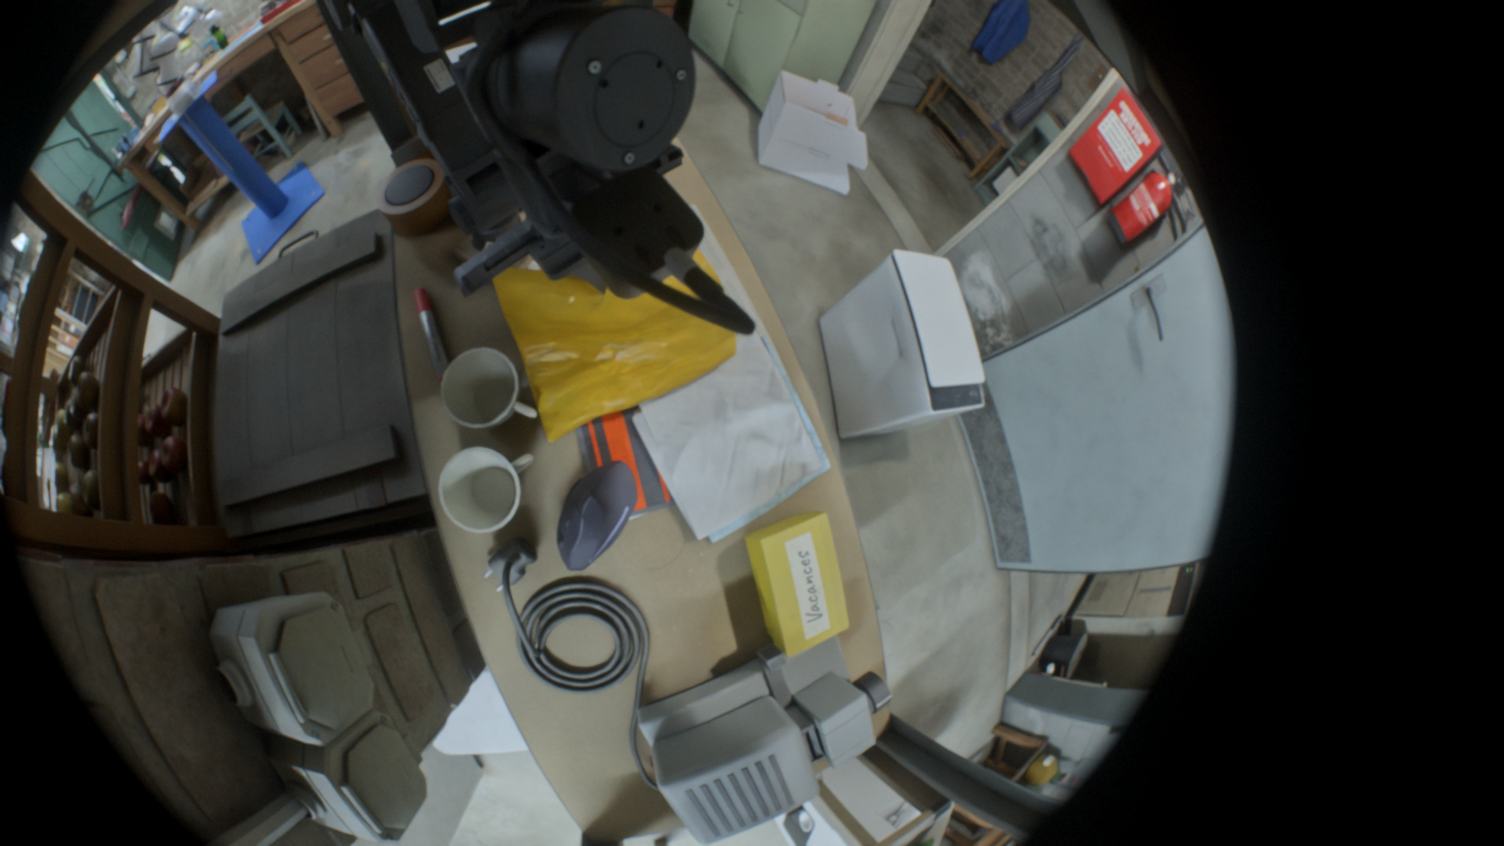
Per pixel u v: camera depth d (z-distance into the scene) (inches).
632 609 13.86
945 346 29.22
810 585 12.10
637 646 13.38
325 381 18.86
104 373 8.64
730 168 57.11
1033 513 30.92
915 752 8.41
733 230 19.03
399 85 9.33
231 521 16.06
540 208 7.83
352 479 17.44
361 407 18.52
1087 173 14.01
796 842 20.46
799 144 50.70
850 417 42.23
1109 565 13.83
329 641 4.87
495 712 24.58
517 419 16.19
